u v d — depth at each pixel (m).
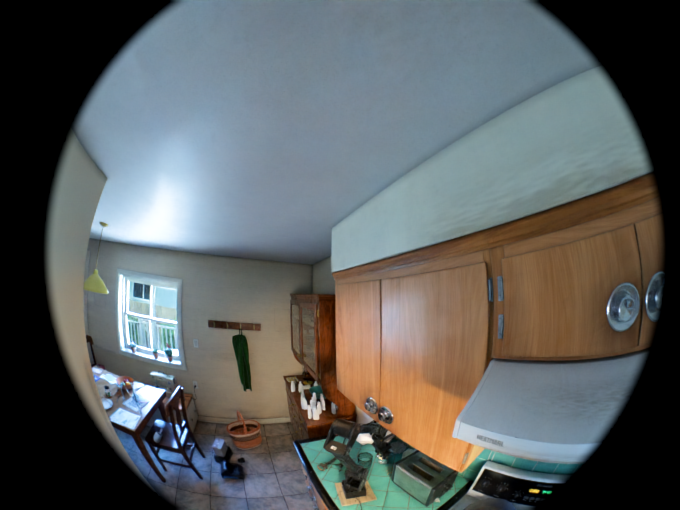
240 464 0.848
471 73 0.230
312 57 0.233
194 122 0.314
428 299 0.545
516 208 0.311
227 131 0.389
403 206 0.657
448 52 0.197
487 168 0.373
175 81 0.169
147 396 0.678
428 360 0.500
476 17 0.095
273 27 0.147
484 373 0.313
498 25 0.090
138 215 0.720
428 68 0.247
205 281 1.896
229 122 0.360
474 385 0.348
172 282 1.639
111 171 0.286
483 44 0.149
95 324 0.707
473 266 0.425
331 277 2.023
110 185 0.349
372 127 0.443
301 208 0.939
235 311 2.025
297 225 1.172
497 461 0.301
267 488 0.656
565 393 0.122
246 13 0.098
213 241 1.442
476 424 0.209
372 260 0.799
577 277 0.188
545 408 0.134
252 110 0.343
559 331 0.204
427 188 0.560
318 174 0.662
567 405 0.100
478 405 0.247
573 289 0.193
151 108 0.194
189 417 1.070
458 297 0.454
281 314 2.312
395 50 0.217
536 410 0.145
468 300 0.425
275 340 2.195
